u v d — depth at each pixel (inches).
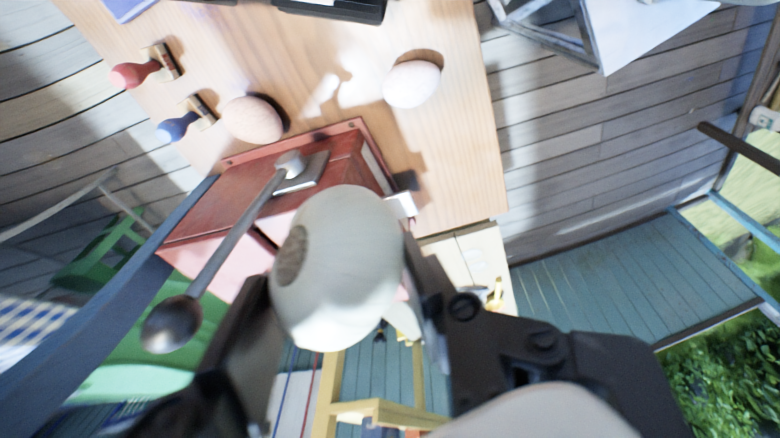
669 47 51.38
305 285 2.61
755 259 168.29
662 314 60.01
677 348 170.41
